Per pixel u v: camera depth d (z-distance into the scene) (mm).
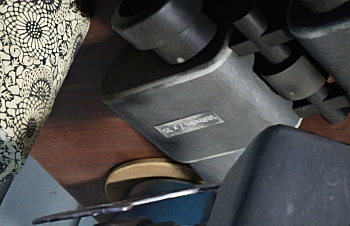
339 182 77
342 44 247
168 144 321
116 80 314
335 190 77
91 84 372
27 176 665
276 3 297
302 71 273
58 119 405
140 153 414
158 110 303
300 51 273
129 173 425
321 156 78
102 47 346
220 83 280
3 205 652
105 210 220
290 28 258
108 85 316
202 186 235
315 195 76
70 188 468
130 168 420
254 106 287
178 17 272
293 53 275
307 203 76
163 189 409
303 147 78
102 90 316
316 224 75
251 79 283
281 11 300
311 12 253
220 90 283
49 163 448
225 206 83
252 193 76
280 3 297
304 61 272
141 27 272
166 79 288
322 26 246
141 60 312
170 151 326
